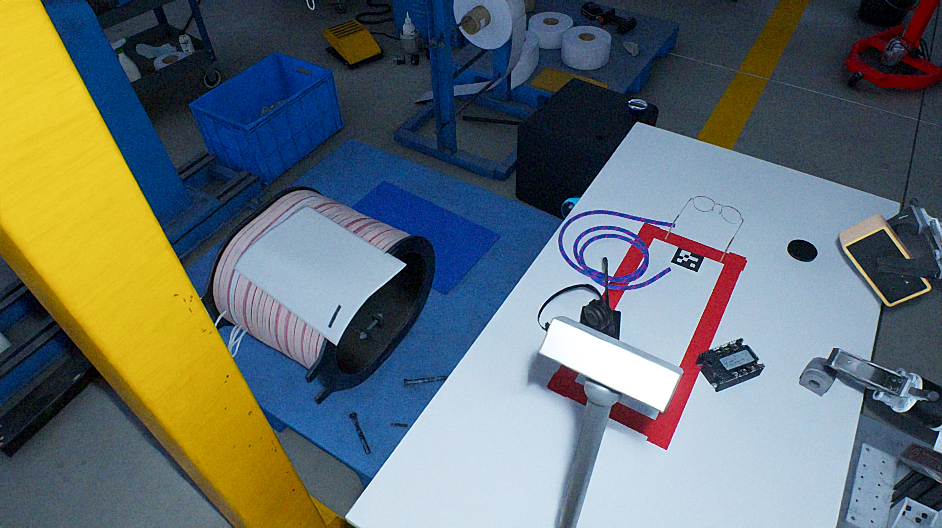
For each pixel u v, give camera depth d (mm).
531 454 1107
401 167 2589
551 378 1215
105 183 699
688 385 1195
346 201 2449
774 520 1012
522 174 2529
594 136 2279
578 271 1403
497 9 2556
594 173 2284
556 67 3123
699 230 1491
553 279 1394
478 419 1158
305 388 1859
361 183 2524
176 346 891
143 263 787
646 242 1467
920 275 950
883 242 963
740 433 1122
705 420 1143
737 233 1480
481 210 2391
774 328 1283
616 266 1417
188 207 2460
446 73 2478
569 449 1111
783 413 1147
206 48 3161
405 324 1954
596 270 1384
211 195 2560
